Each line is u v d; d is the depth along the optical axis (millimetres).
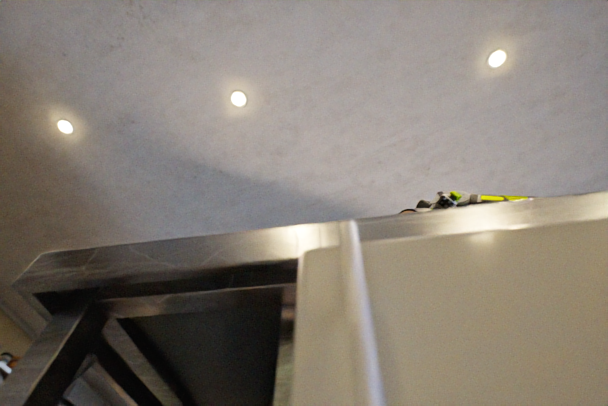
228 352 508
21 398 307
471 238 264
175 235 2157
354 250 213
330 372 195
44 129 1757
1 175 1930
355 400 142
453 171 1832
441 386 179
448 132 1704
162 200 2000
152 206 2028
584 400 163
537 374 176
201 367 535
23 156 1854
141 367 502
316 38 1471
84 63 1559
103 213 2070
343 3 1392
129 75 1585
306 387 190
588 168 1799
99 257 398
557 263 231
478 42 1461
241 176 1889
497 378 178
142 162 1854
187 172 1884
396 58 1509
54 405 334
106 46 1513
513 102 1607
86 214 2079
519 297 215
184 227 2116
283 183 1908
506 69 1522
